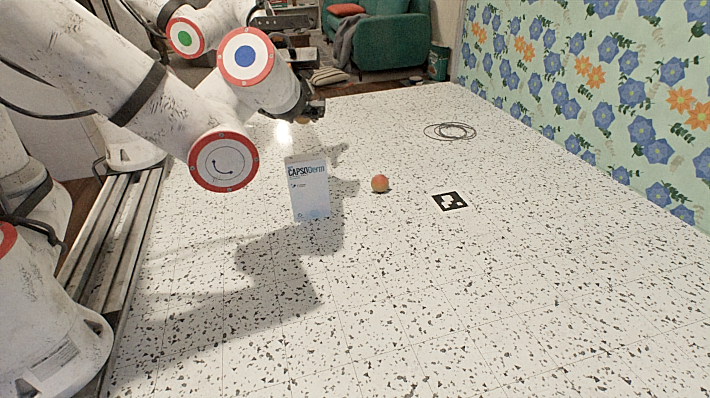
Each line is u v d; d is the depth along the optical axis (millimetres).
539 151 1019
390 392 499
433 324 583
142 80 346
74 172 2391
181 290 661
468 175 934
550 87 1032
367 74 3996
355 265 694
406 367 527
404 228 776
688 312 582
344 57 3893
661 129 765
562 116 1011
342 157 1037
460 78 1476
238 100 487
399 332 573
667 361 518
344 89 3632
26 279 406
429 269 678
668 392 484
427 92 1432
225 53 474
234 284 668
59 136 2242
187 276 689
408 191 887
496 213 804
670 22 710
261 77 467
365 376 518
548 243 721
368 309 611
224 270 697
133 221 778
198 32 713
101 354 496
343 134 1157
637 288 624
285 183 938
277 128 1214
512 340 555
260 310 618
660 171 783
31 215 473
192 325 600
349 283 659
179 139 384
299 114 650
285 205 860
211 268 703
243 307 625
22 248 408
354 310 611
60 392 453
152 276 692
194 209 862
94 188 2315
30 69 312
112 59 327
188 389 513
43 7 291
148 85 348
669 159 761
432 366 526
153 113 359
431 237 749
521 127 1147
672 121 741
